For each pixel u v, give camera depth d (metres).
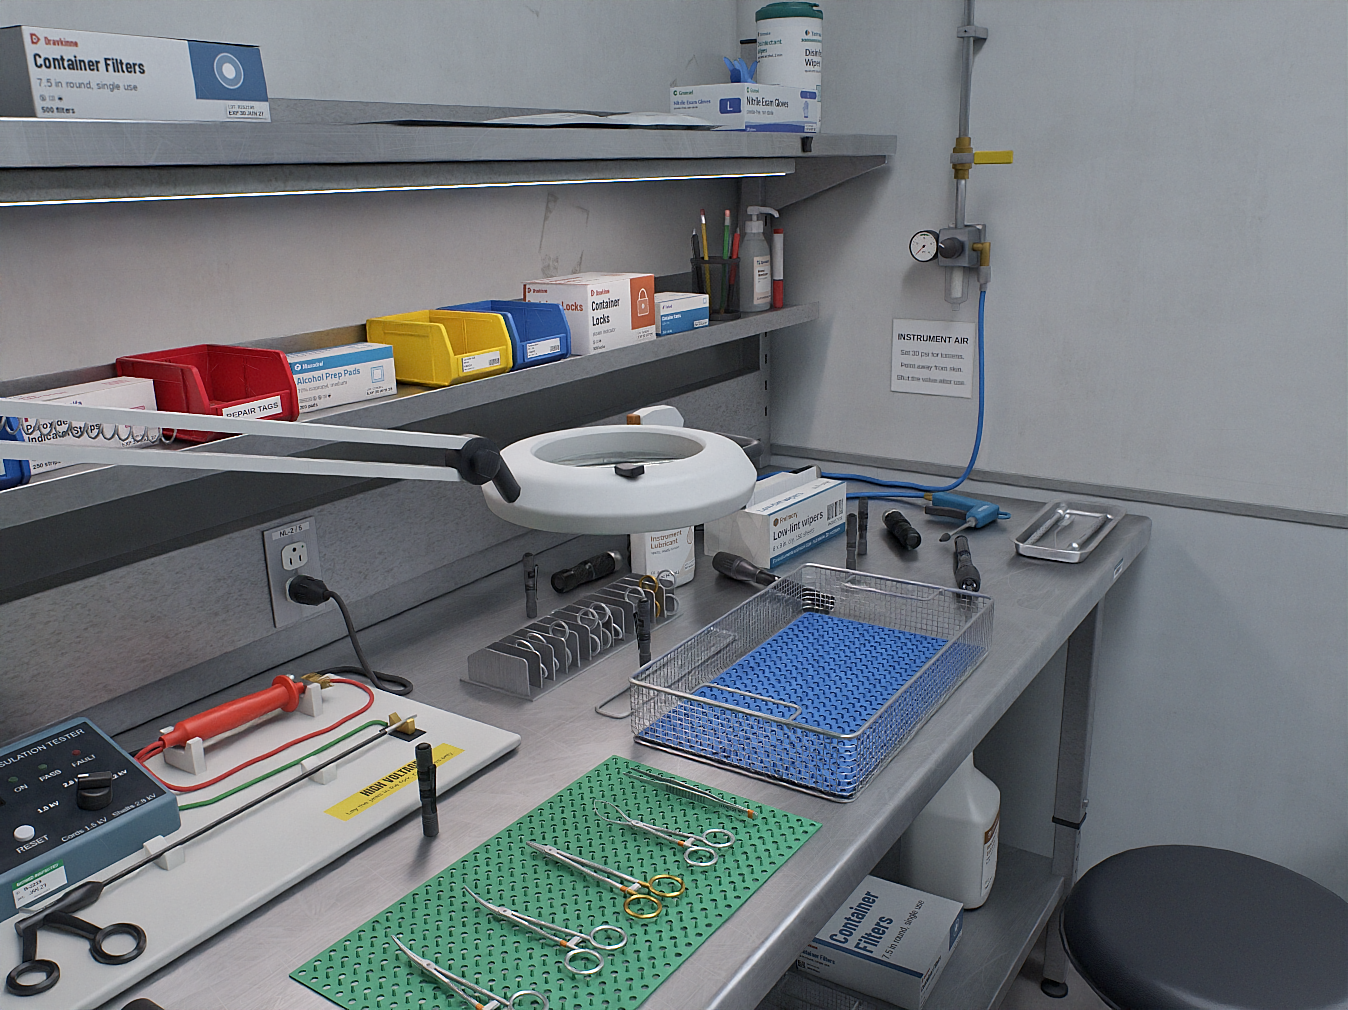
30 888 0.893
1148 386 1.833
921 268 1.993
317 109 1.305
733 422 2.079
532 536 1.724
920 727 1.176
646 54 1.863
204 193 0.928
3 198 0.801
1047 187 1.842
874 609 1.432
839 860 0.961
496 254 1.640
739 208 2.161
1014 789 2.144
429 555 1.484
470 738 1.147
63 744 1.012
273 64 1.297
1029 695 2.080
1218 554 1.836
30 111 0.809
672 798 1.056
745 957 0.844
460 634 1.447
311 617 1.338
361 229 1.434
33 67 0.800
